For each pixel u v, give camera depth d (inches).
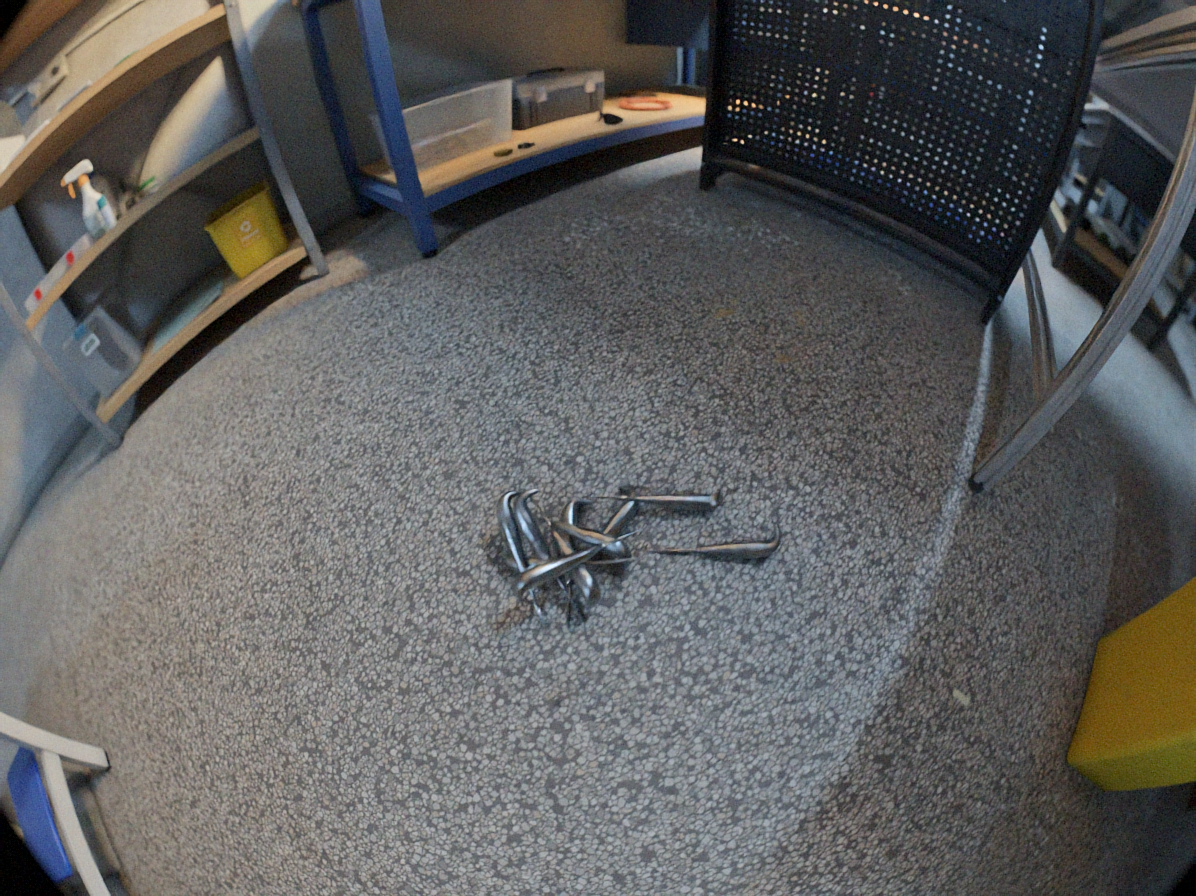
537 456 23.94
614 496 21.04
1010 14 11.57
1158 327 28.93
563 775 13.83
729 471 23.00
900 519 20.49
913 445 23.52
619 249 37.81
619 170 52.35
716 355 28.64
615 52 61.94
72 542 17.12
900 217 33.91
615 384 27.17
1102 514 18.24
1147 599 12.69
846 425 24.69
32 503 18.10
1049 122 15.95
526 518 18.79
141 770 7.99
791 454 23.53
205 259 35.54
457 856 10.91
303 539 20.46
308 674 15.66
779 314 31.47
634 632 17.90
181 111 21.24
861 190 35.23
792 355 28.60
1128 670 8.33
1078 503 19.27
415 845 10.97
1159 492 17.81
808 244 39.05
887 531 20.13
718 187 48.23
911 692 14.64
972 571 17.96
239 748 12.05
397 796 12.47
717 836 11.74
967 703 13.51
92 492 21.17
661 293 33.20
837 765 13.13
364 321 33.00
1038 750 10.27
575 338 30.02
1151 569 13.95
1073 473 20.89
